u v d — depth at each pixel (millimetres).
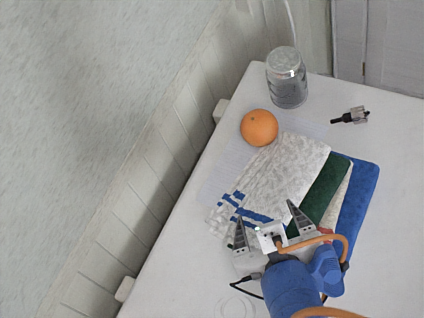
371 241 843
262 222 848
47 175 720
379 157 921
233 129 1032
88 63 733
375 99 989
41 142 689
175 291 880
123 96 837
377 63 1708
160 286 891
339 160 872
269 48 1395
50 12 635
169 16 894
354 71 1774
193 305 859
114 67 792
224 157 1000
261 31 1306
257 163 964
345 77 1827
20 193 678
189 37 980
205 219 934
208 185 975
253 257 706
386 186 888
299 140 908
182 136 1068
